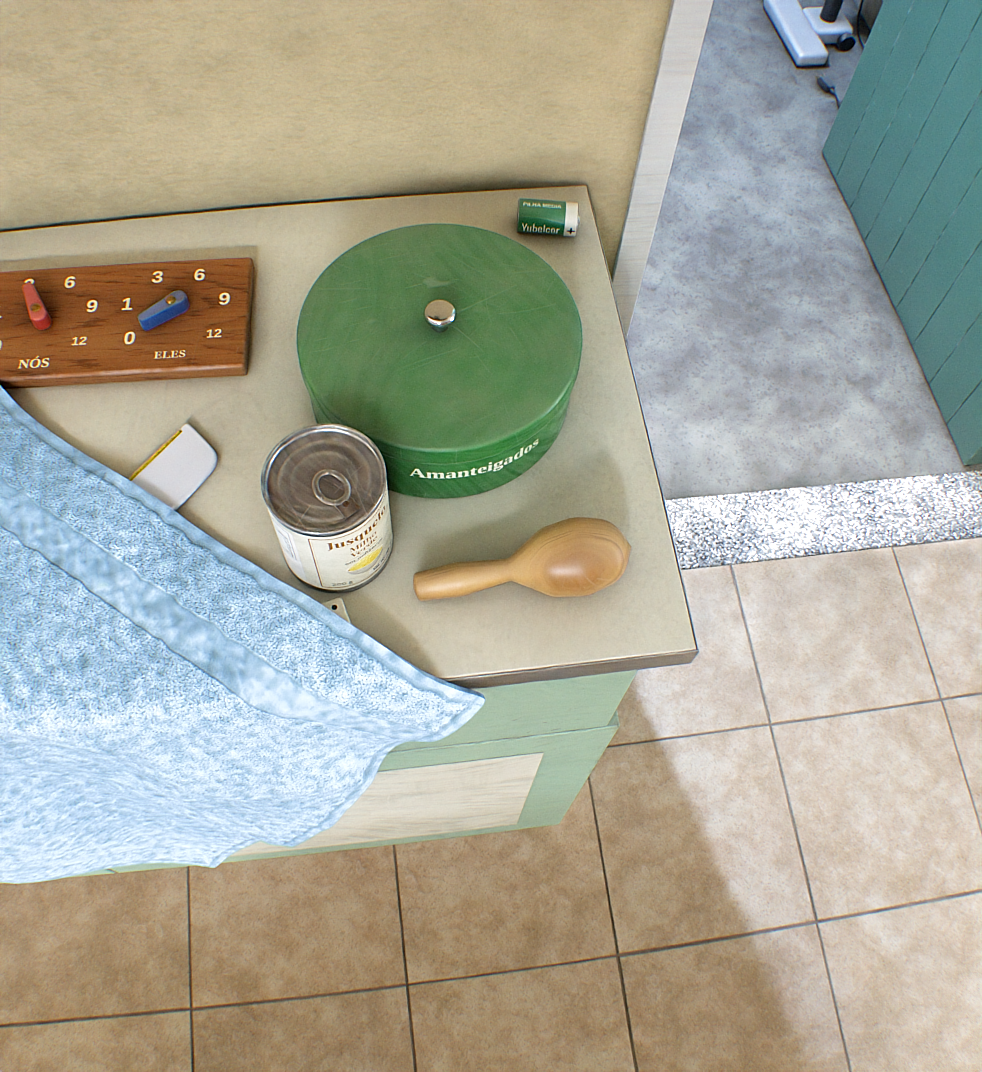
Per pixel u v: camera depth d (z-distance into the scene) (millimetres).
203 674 580
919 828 1410
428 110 712
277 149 725
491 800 1010
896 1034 1277
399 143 737
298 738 622
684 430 1712
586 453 672
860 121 1875
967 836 1406
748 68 2185
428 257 658
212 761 631
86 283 704
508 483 659
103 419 667
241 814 765
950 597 1588
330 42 647
